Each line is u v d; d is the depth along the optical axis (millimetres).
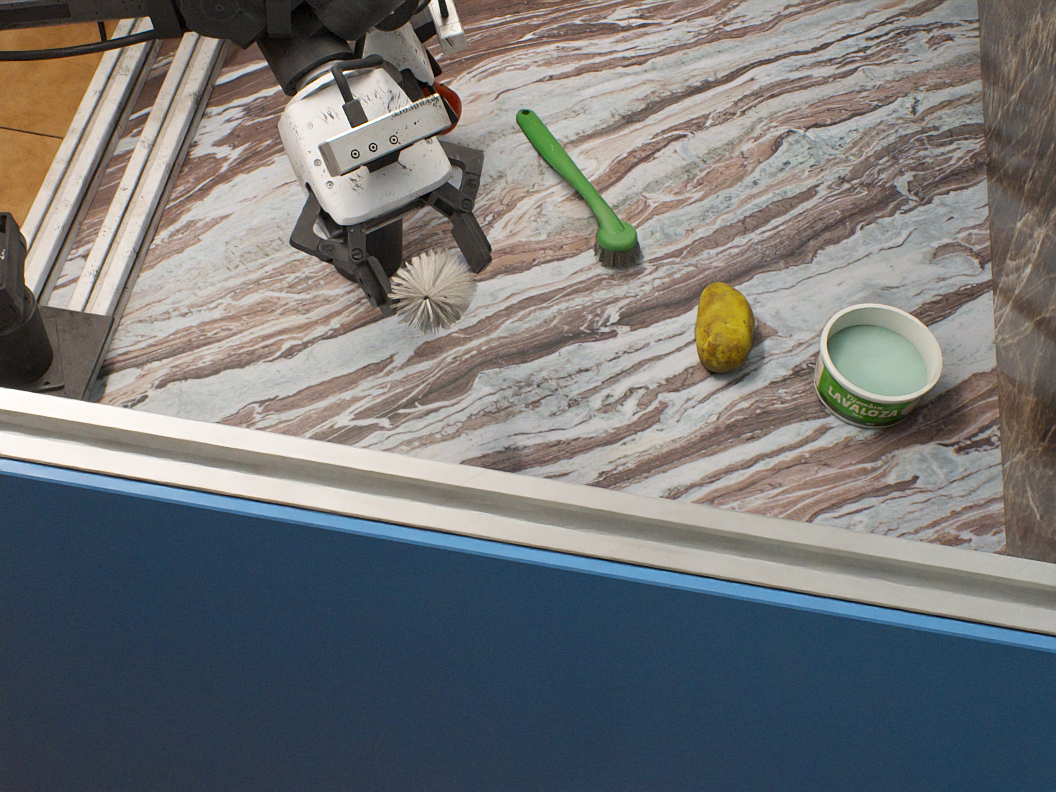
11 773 789
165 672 631
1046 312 1326
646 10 1729
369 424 1360
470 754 655
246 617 570
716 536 509
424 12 1415
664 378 1414
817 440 1384
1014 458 1347
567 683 574
